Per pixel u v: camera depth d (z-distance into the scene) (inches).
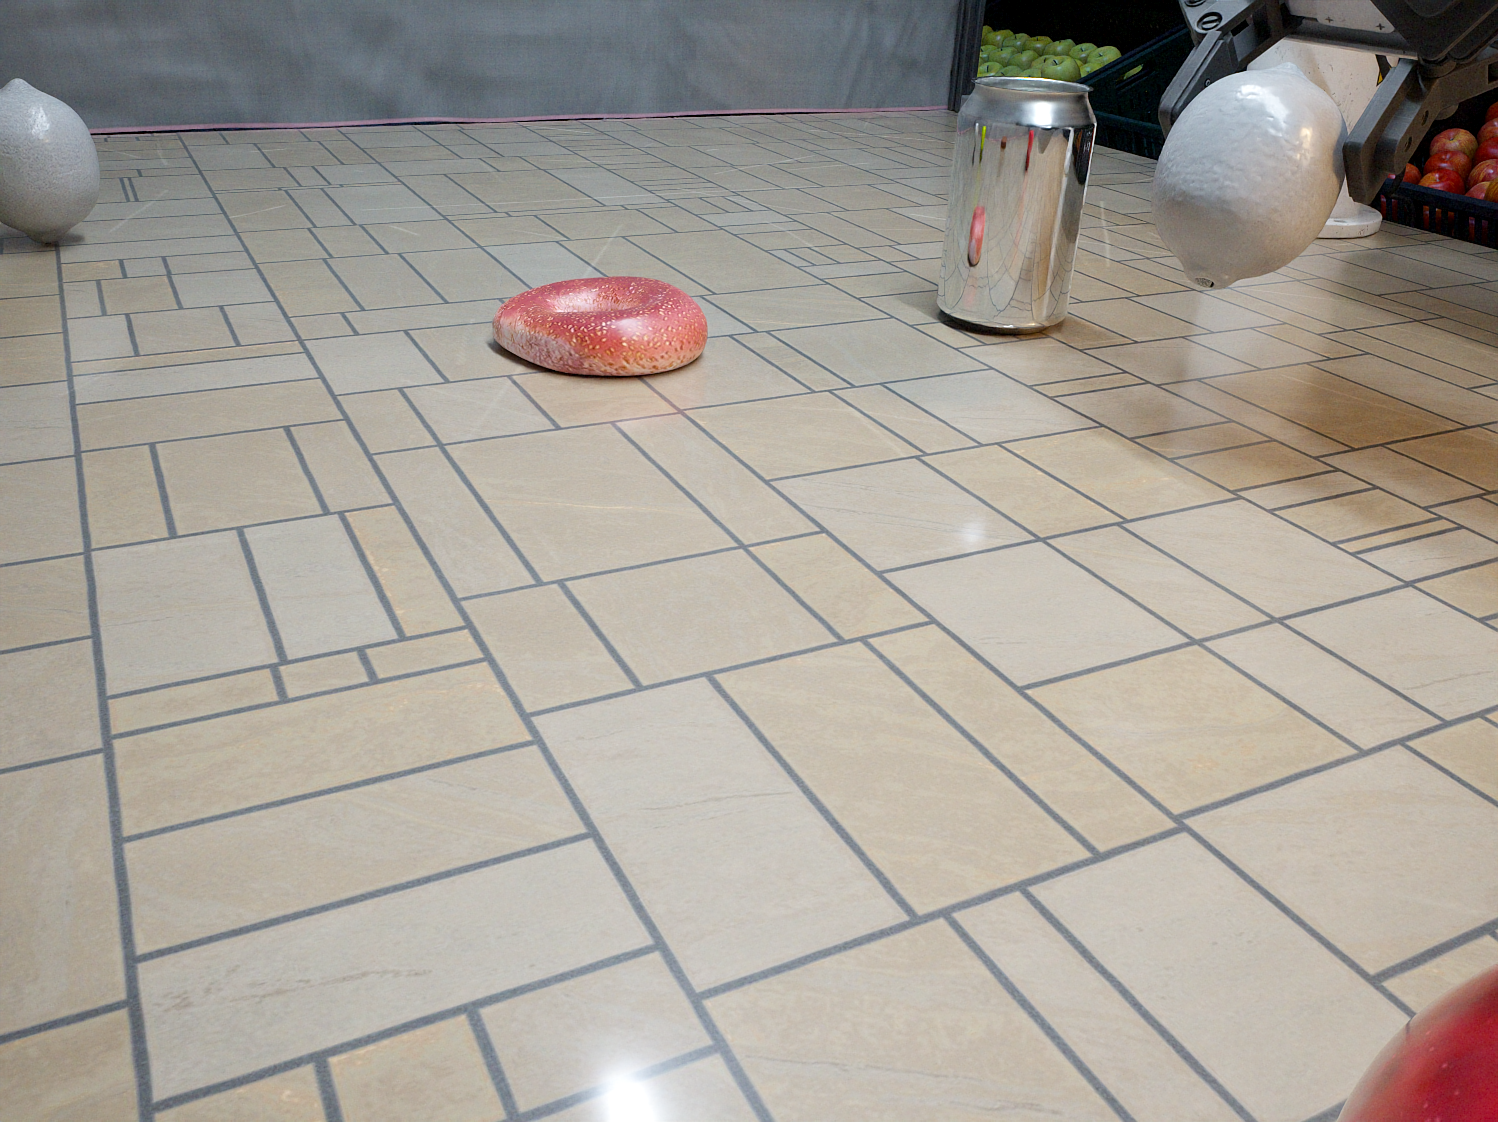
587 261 28.48
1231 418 21.31
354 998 9.38
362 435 18.94
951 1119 8.68
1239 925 10.49
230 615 14.16
